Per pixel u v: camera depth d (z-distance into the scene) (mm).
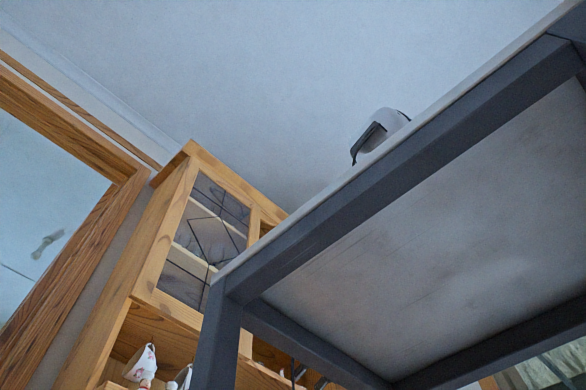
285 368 1587
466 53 1834
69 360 980
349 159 2168
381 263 372
